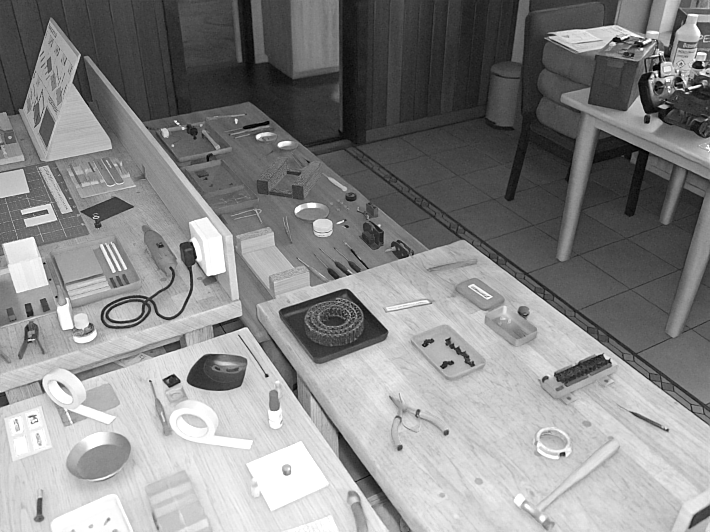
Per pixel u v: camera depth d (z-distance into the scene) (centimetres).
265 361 136.1
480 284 147.8
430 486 105.6
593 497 104.1
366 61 389.0
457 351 130.0
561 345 132.9
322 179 211.8
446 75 422.4
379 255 176.9
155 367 134.5
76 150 200.6
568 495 104.4
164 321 138.2
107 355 134.3
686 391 244.0
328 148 409.9
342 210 196.0
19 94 309.9
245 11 513.9
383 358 129.5
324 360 127.4
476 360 128.8
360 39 380.3
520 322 137.7
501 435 114.1
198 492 110.4
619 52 255.6
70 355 130.3
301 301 144.0
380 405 119.5
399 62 401.1
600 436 114.0
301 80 507.5
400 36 392.9
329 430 149.2
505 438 113.6
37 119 210.6
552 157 401.5
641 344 264.5
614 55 253.3
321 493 110.4
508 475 107.4
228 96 479.6
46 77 210.1
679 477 107.2
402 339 134.1
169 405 126.1
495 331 136.0
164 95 342.6
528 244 323.2
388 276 151.7
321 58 506.8
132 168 194.7
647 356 258.9
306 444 118.7
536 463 109.3
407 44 397.8
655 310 282.2
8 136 202.2
